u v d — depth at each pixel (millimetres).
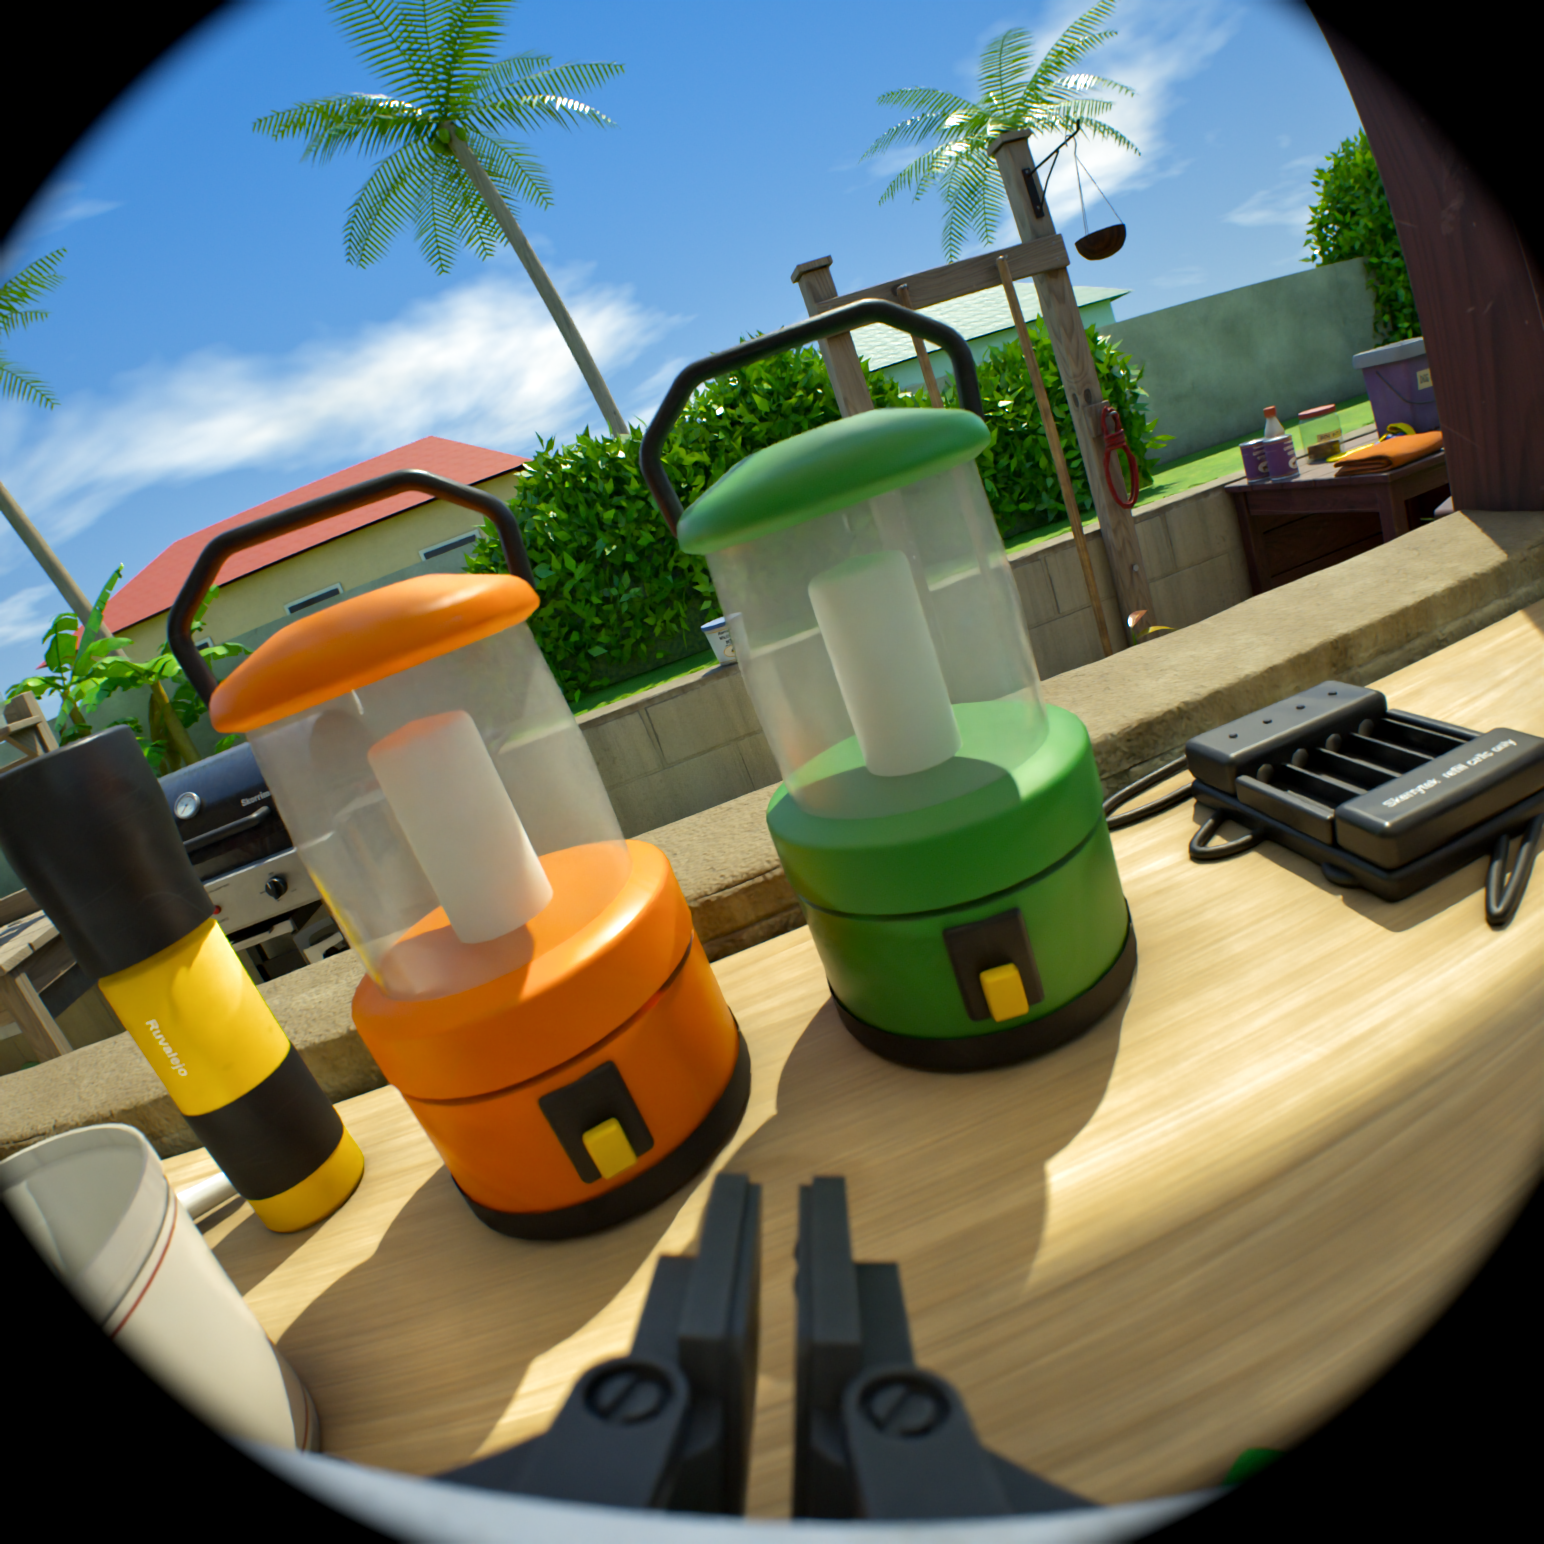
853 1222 206
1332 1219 156
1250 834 300
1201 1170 183
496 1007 208
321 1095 287
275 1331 222
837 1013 297
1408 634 403
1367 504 1772
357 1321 220
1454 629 405
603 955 221
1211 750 322
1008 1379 152
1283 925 253
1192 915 277
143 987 240
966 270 1893
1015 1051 237
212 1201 285
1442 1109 168
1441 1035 187
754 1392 97
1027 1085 231
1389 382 1975
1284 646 409
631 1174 228
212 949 260
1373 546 2313
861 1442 65
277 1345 216
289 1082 271
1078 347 1997
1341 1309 136
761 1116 258
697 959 262
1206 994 238
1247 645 428
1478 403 477
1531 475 457
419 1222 257
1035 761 232
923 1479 60
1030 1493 62
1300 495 1974
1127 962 252
